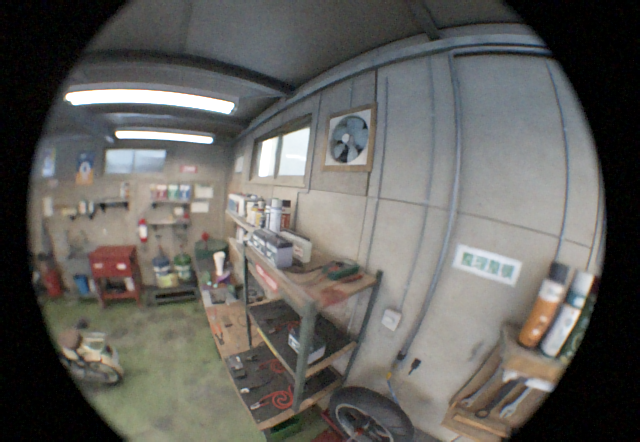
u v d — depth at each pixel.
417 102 0.535
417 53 0.455
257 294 1.646
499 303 0.337
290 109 1.238
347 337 0.777
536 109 0.195
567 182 0.157
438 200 0.522
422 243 0.572
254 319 0.827
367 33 0.535
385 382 0.632
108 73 0.410
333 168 0.898
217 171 2.709
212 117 1.717
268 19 0.478
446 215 0.503
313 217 1.042
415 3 0.244
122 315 1.372
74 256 1.051
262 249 0.783
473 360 0.359
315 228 1.030
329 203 0.938
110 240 1.632
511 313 0.296
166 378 0.948
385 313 0.647
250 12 0.416
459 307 0.446
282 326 0.811
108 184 1.496
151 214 2.100
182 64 0.627
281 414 0.553
